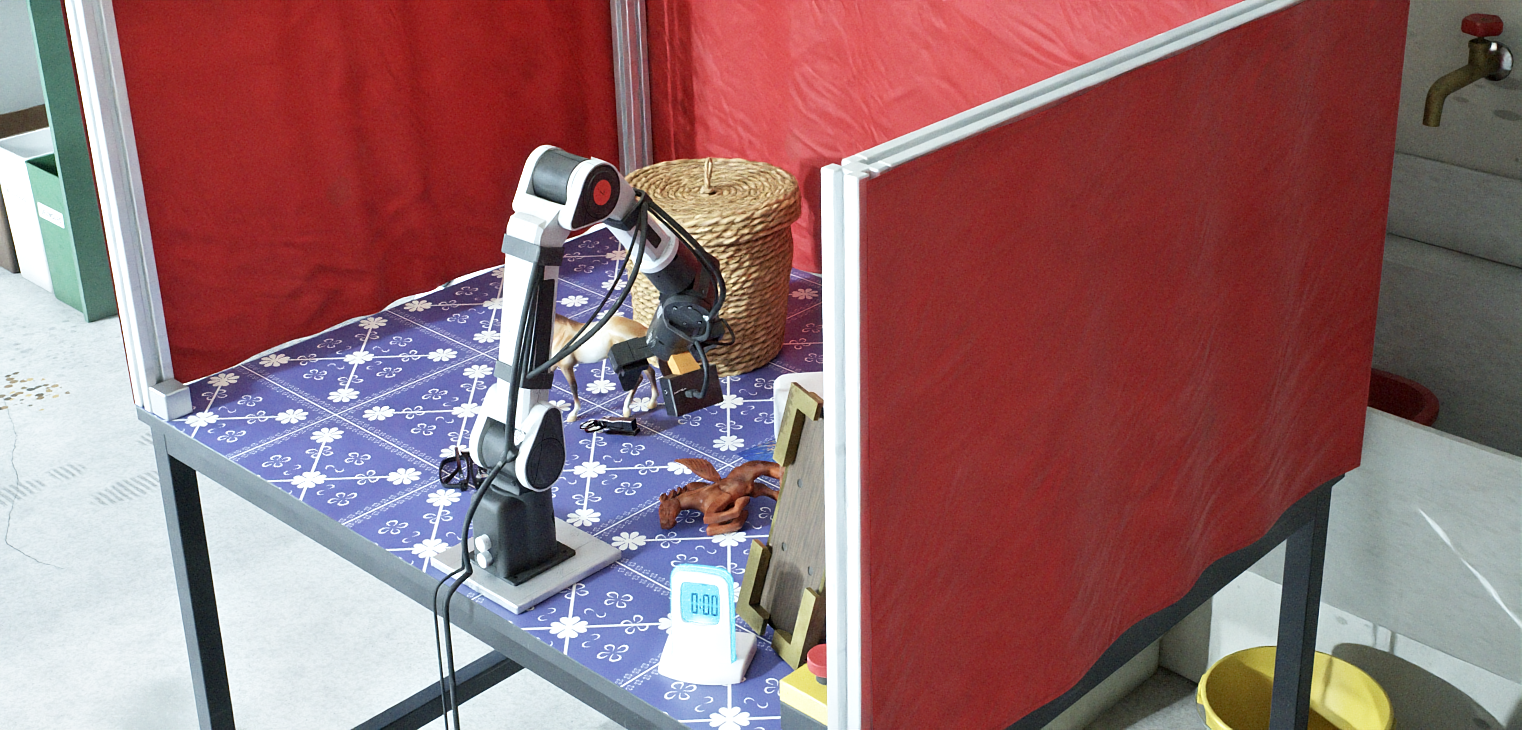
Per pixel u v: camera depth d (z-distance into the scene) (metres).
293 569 3.768
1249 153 1.907
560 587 2.067
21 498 4.050
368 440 2.400
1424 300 2.715
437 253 2.826
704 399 2.307
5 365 4.647
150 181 2.443
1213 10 2.255
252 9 2.492
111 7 2.296
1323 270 2.111
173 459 2.514
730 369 2.540
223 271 2.559
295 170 2.602
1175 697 3.333
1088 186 1.690
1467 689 2.984
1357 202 2.117
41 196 4.859
